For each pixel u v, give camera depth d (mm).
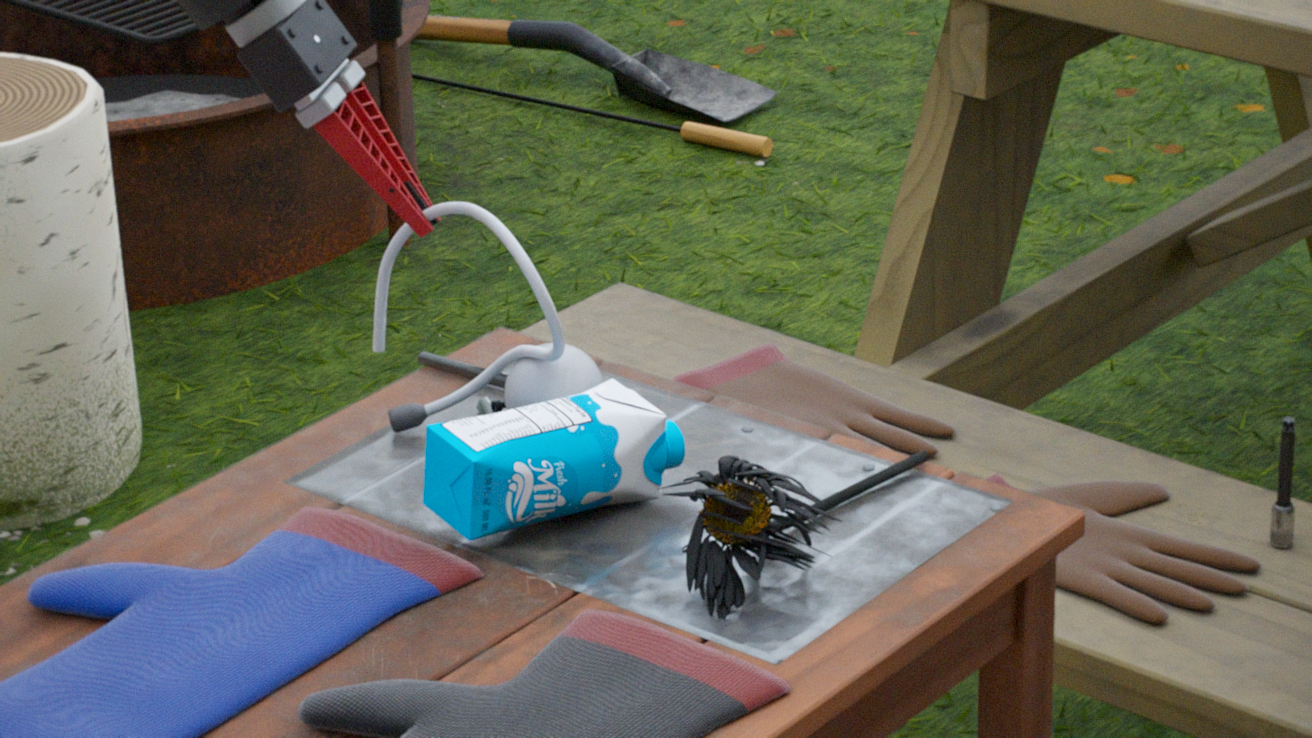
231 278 3899
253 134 3846
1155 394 3586
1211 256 2970
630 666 1758
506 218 4100
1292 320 3755
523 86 4540
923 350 2755
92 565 1901
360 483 1987
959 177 2739
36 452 3340
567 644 1786
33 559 3305
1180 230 2980
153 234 3835
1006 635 1928
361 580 1853
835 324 3779
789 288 3876
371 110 1985
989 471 2462
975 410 2559
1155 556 2314
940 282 2759
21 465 3339
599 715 1712
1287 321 3753
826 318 3795
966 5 2648
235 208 3867
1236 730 2152
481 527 1880
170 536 1931
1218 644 2217
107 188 3362
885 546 1895
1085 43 2765
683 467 1995
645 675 1749
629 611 1834
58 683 1750
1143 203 4079
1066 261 3929
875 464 1992
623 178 4214
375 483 1987
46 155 3237
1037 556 1895
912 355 2746
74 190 3285
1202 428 3506
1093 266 2908
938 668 1871
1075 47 2755
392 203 1969
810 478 1978
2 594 1872
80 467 3380
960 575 1862
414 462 2011
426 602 1850
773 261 3953
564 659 1768
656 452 1933
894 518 1927
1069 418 3537
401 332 3791
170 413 3609
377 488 1981
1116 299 2921
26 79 3380
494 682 1767
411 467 2005
